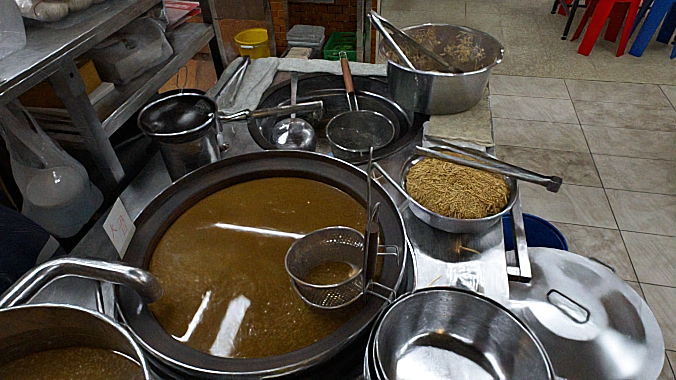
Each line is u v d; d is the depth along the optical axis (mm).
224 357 665
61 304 532
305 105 1167
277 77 1476
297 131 1177
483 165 955
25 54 788
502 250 885
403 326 664
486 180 911
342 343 646
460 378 631
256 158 1022
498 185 916
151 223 879
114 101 1063
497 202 893
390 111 1386
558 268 1281
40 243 987
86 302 820
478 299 662
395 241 824
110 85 1097
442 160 991
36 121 1024
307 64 1520
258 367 647
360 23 2688
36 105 1020
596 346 1092
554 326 1129
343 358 702
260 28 3261
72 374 569
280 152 1017
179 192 946
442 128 1177
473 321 672
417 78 1170
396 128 1363
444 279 836
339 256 822
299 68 1501
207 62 3440
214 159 1038
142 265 806
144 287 701
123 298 743
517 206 1007
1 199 1246
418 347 671
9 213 907
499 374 636
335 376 684
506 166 969
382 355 601
